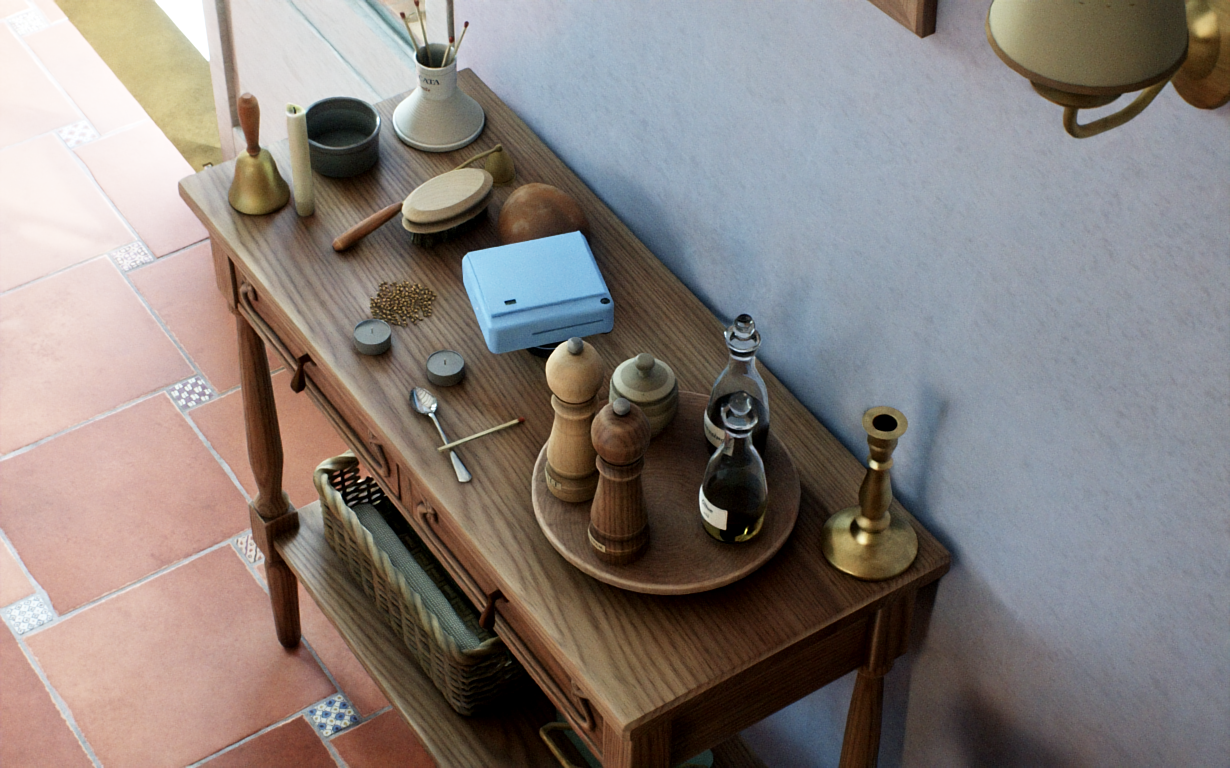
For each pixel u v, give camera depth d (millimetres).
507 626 2430
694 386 2496
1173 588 2079
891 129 2168
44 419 3559
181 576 3354
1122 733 2242
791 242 2403
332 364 2514
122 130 4019
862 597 2304
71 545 3391
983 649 2399
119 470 3490
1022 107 1989
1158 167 1872
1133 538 2100
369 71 3248
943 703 2516
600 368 2234
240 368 2895
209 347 3667
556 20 2653
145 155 3974
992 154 2051
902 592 2329
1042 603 2270
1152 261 1924
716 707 2329
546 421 2459
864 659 2439
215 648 3268
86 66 4132
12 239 3828
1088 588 2193
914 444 2354
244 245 2638
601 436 2174
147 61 4135
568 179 2720
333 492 2984
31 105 4058
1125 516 2097
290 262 2620
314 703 3207
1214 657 2069
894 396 2350
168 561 3373
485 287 2448
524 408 2472
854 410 2429
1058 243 2021
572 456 2296
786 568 2328
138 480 3477
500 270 2466
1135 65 1624
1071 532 2179
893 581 2318
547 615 2284
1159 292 1932
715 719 2343
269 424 2955
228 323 3703
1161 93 1835
